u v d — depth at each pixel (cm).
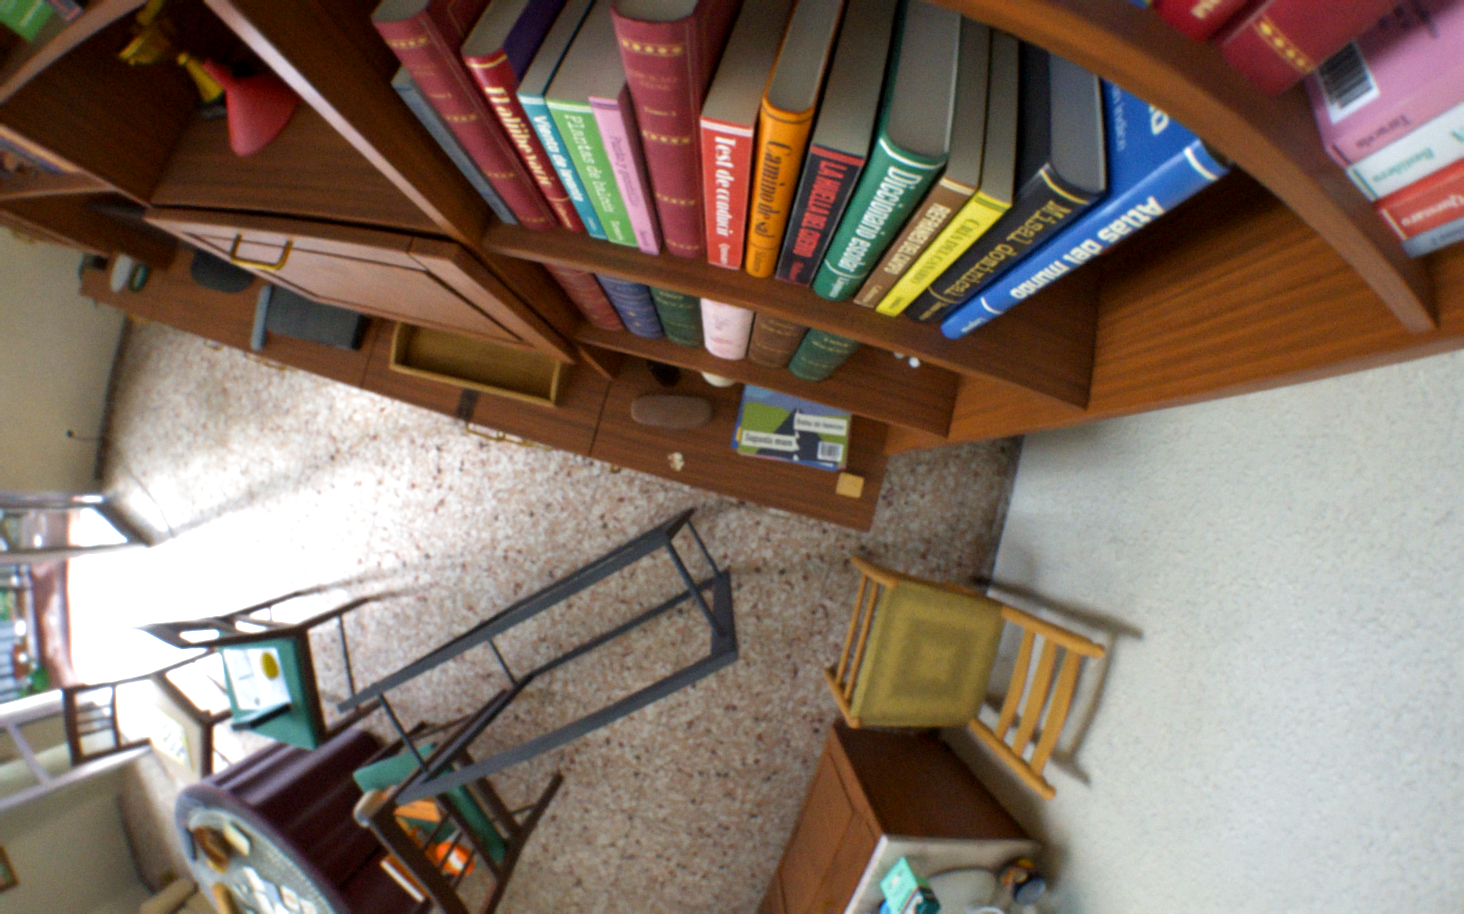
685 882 172.5
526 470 182.9
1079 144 21.0
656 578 180.6
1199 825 57.5
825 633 179.5
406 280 54.8
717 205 33.6
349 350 112.7
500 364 111.5
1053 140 21.0
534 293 60.0
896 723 135.3
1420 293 9.7
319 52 19.2
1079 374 43.7
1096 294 44.2
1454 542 25.7
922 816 110.7
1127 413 38.7
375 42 22.8
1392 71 5.3
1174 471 98.5
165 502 181.3
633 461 111.2
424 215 42.7
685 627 179.6
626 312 67.0
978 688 135.6
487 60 22.3
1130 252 39.5
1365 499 45.7
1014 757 108.9
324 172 43.2
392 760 130.8
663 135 26.9
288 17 16.0
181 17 28.4
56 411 142.4
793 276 42.4
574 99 24.9
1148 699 85.6
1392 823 19.7
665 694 90.5
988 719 144.8
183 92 41.2
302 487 182.2
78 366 153.9
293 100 43.0
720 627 103.6
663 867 173.0
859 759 140.3
